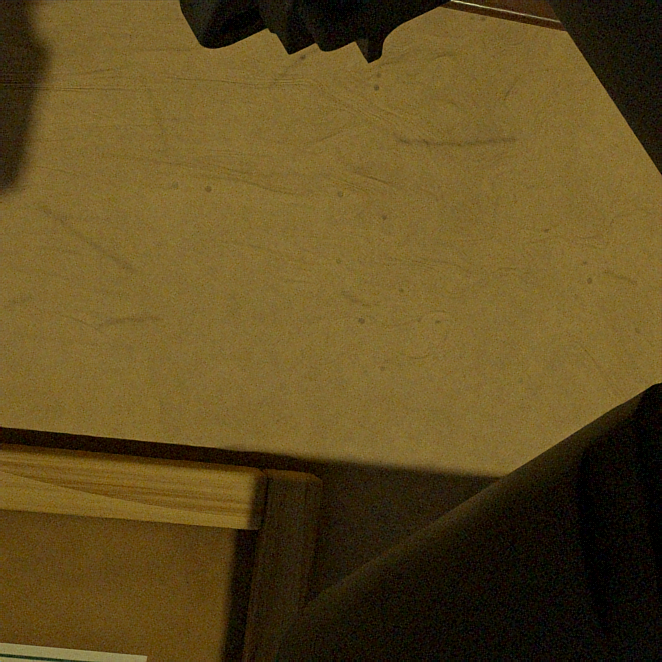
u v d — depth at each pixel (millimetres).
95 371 438
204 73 442
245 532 437
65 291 434
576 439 123
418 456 468
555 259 477
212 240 445
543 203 475
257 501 430
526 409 477
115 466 418
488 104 468
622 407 121
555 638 107
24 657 419
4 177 427
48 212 431
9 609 419
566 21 114
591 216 480
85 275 435
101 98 434
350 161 456
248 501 429
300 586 435
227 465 440
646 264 487
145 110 437
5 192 427
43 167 430
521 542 116
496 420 475
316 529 436
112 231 437
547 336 478
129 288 439
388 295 462
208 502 426
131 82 436
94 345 437
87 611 425
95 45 432
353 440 461
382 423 464
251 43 445
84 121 433
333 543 461
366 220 459
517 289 474
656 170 486
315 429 458
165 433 444
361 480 463
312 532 435
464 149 466
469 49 465
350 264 458
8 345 430
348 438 461
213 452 449
